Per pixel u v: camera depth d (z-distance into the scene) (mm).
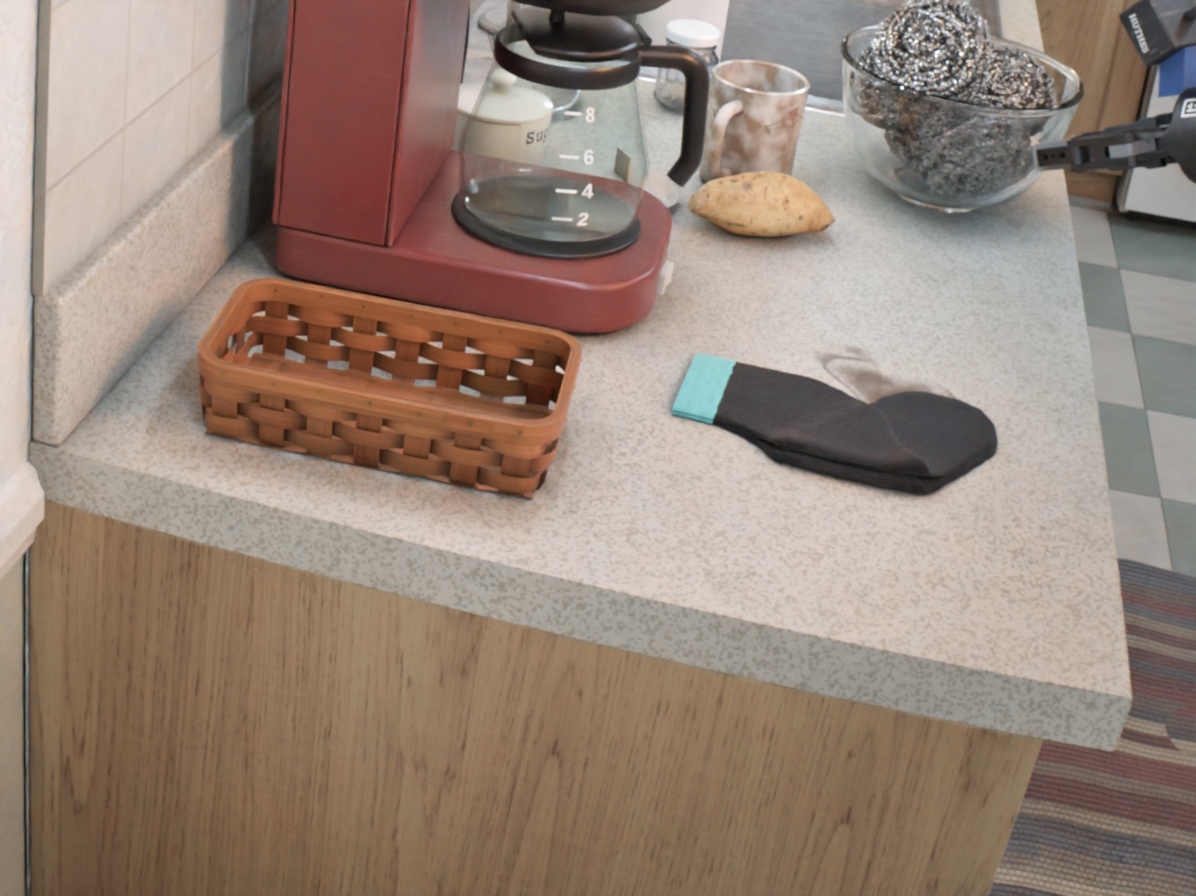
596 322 1243
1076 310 1346
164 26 1151
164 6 1145
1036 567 1015
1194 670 2322
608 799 1016
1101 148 1308
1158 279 3559
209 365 1073
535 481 1051
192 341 1204
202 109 1247
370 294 1291
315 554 1029
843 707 953
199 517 1046
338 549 1023
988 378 1235
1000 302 1351
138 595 1078
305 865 1101
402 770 1055
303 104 1250
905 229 1470
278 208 1279
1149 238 3755
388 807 1067
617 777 1010
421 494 1053
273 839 1103
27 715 1139
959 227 1482
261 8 1333
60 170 1031
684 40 1656
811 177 1562
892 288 1363
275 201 1277
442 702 1032
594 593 980
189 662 1081
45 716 1131
